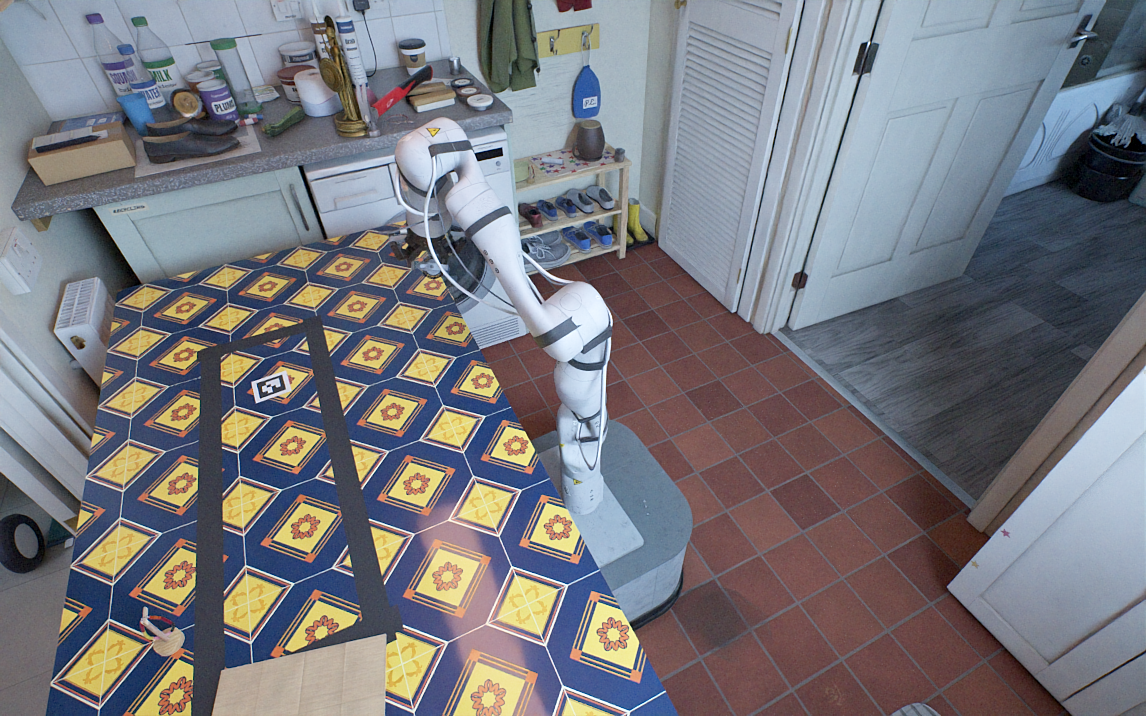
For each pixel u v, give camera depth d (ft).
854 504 5.792
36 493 4.556
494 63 6.902
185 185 4.879
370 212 5.752
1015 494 5.094
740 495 5.891
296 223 5.555
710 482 6.013
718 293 8.120
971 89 6.161
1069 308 7.949
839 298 7.638
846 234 6.921
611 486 4.847
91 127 5.000
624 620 2.624
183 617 2.677
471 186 2.670
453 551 2.889
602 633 2.585
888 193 6.720
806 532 5.575
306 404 3.641
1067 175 10.718
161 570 2.849
